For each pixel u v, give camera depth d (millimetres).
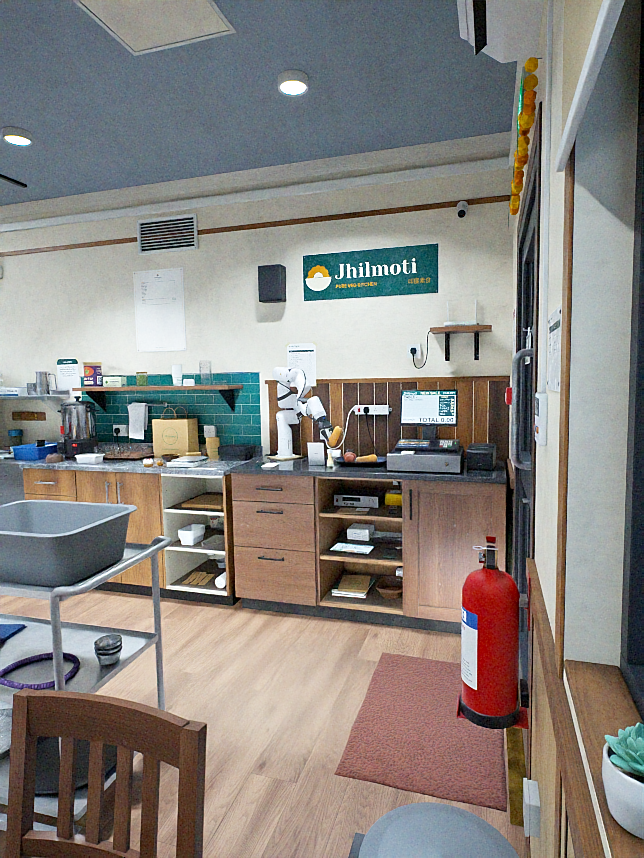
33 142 3192
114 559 1763
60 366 4290
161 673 1948
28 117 2892
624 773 574
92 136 3129
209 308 3854
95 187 3946
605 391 849
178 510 3408
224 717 2293
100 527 1671
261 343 3759
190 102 2767
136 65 2435
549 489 1148
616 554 866
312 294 3612
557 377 988
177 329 3941
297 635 3015
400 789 1875
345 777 1936
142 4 2041
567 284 853
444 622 3016
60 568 1554
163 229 3900
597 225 831
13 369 4436
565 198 885
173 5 2049
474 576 1380
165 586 3476
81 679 1675
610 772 568
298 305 3653
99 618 3280
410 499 2893
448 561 2915
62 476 3642
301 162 3548
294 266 3636
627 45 798
